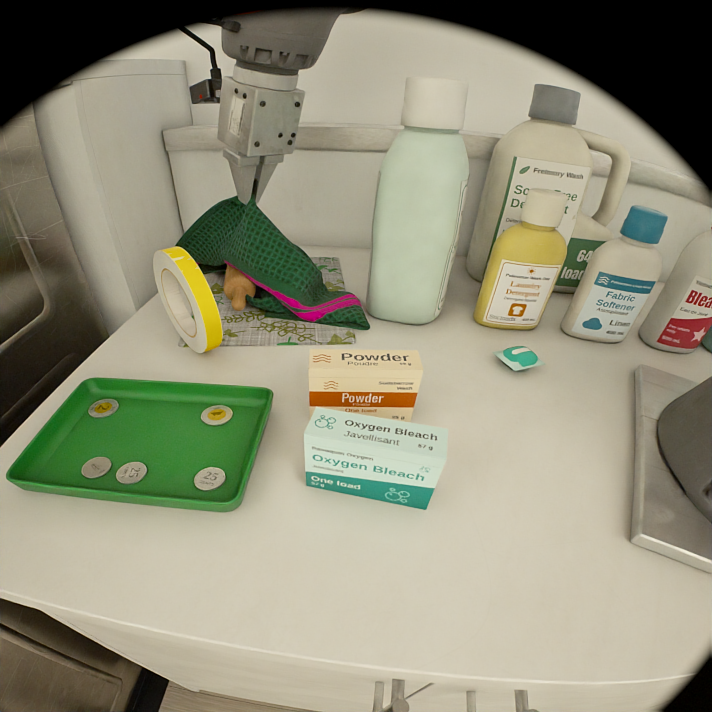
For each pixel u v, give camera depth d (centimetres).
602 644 21.6
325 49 56.8
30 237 43.9
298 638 22.4
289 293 47.3
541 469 32.2
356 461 26.9
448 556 26.4
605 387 40.8
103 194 49.9
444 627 22.8
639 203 57.0
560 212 38.1
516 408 37.9
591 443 34.5
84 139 43.6
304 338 46.8
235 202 48.4
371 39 54.6
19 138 37.4
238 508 29.1
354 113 64.5
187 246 55.8
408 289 45.9
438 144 35.6
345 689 45.5
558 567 25.6
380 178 39.1
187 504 27.4
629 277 40.7
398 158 37.0
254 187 45.6
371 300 49.2
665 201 55.5
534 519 28.5
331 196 65.2
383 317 49.7
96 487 29.8
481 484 31.0
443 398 38.9
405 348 45.7
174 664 52.2
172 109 60.7
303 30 28.4
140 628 22.7
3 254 40.6
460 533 27.7
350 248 70.9
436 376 41.7
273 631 22.7
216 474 30.8
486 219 54.0
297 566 25.8
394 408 35.0
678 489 28.7
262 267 47.4
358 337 47.4
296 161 61.5
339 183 63.4
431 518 28.6
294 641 22.2
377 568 25.7
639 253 38.7
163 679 89.6
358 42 55.3
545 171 46.2
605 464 32.6
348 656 21.6
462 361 43.9
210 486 29.9
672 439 30.8
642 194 55.8
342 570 25.6
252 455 30.2
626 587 24.3
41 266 46.7
